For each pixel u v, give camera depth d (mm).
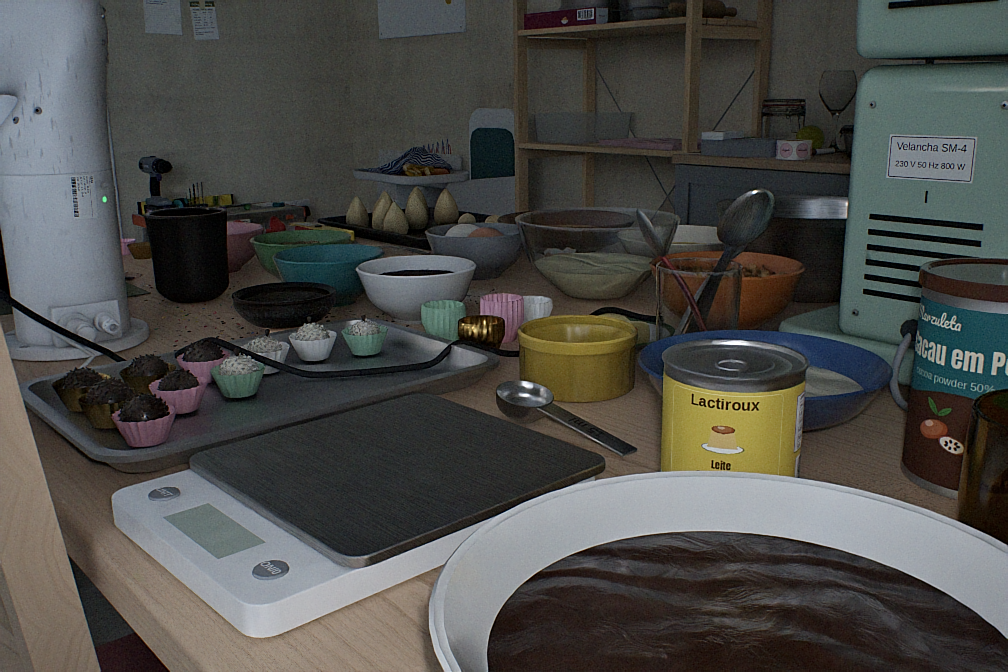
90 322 824
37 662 463
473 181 3228
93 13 785
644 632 363
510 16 3470
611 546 429
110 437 626
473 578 376
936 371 517
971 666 338
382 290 892
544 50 3367
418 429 567
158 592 434
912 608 378
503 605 382
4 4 750
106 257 831
